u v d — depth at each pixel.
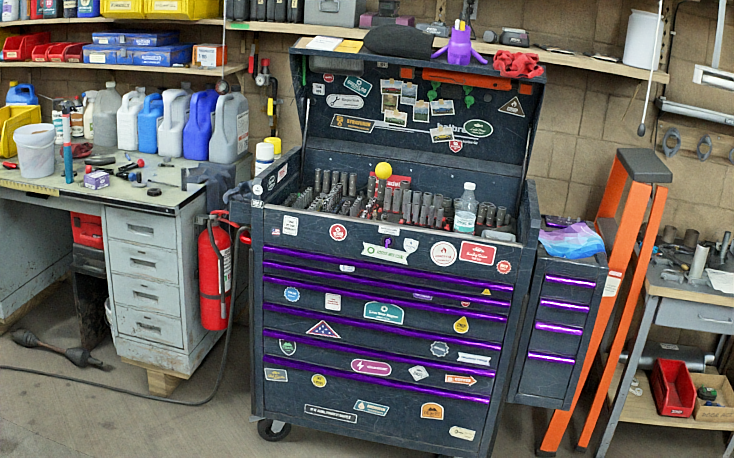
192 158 2.648
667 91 2.353
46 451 2.147
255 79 2.610
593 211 2.608
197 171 2.457
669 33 2.266
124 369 2.739
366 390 2.156
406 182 2.265
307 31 2.291
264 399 2.273
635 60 2.104
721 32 1.812
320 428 2.268
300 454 2.364
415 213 2.084
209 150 2.624
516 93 2.078
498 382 2.030
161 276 2.316
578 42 2.370
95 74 2.874
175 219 2.211
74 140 2.839
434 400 2.112
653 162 2.124
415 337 2.036
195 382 2.721
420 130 2.265
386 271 1.944
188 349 2.420
